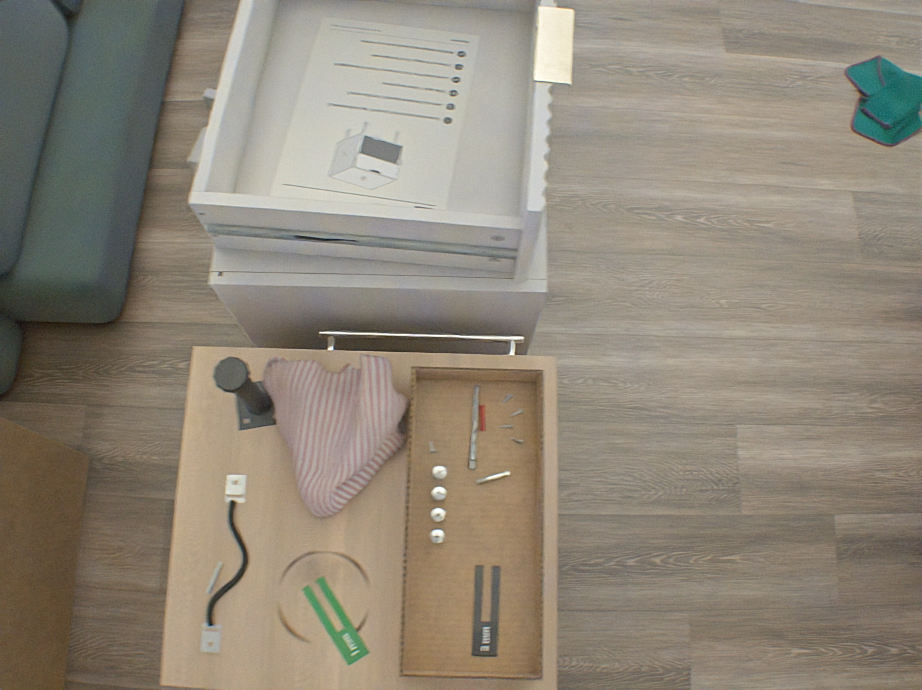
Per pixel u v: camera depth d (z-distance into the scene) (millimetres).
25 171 1338
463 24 1043
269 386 959
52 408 1468
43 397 1475
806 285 1556
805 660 1338
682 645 1349
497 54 1028
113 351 1504
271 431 954
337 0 1055
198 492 930
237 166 965
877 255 1578
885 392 1489
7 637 1132
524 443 948
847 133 1666
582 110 1672
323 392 927
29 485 1215
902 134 1666
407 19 1045
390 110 1000
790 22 1757
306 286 952
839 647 1345
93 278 1372
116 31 1507
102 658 1331
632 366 1502
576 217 1595
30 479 1219
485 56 1027
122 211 1468
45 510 1268
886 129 1664
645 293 1547
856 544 1401
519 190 966
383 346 1167
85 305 1397
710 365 1504
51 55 1396
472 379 967
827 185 1626
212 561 906
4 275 1350
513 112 1000
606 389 1489
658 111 1674
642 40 1731
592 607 1369
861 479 1437
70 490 1361
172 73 1698
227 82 904
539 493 901
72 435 1453
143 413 1468
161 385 1484
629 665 1339
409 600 892
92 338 1512
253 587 898
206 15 1748
